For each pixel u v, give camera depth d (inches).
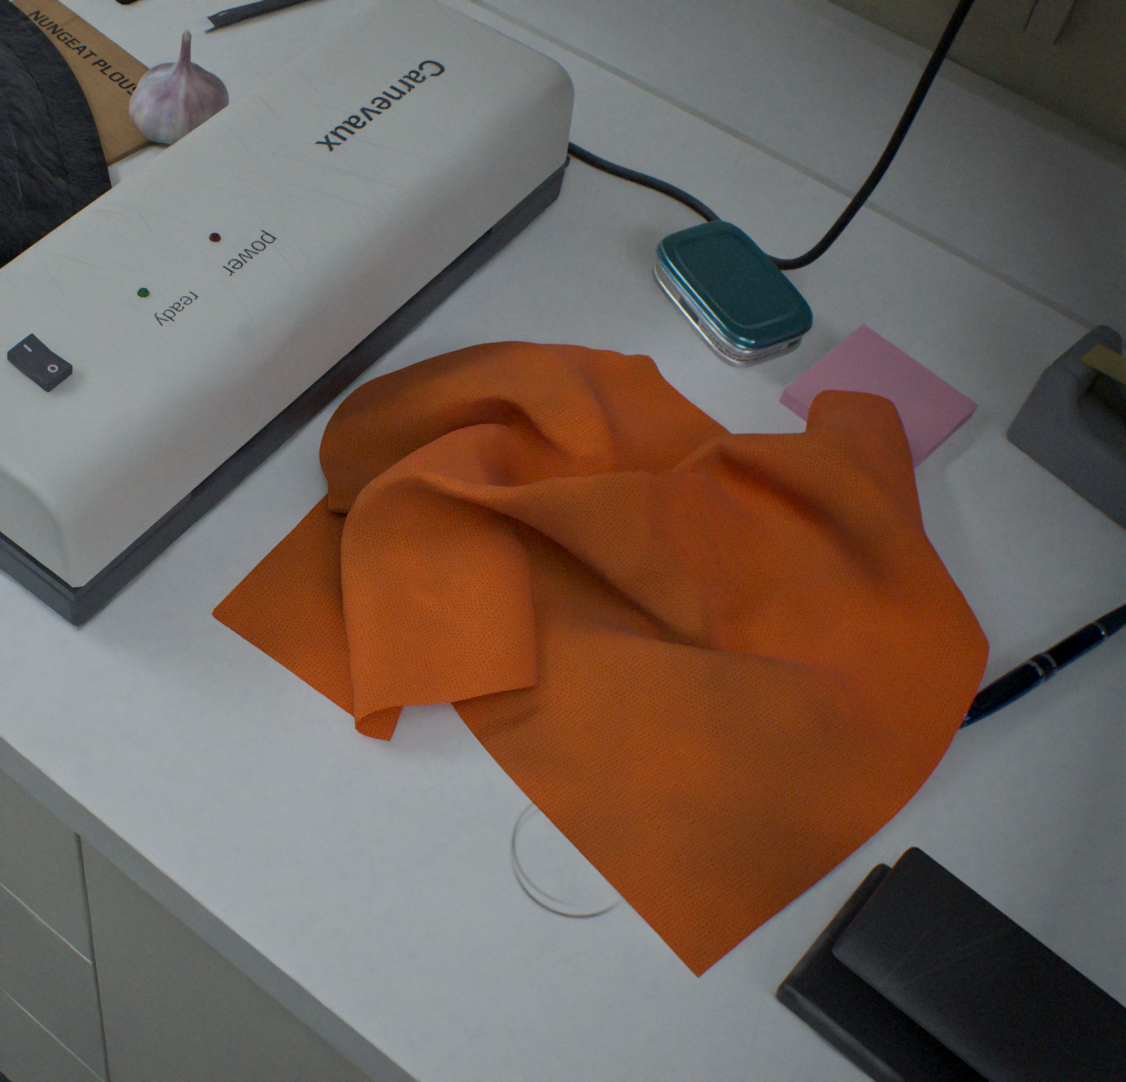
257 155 30.91
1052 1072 21.20
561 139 33.67
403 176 30.59
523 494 27.22
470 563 28.52
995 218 33.78
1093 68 31.14
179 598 29.21
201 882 25.89
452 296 33.89
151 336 27.99
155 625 28.86
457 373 30.58
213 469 29.14
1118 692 28.11
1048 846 26.26
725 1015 24.54
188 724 27.65
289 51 38.92
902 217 35.48
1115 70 30.84
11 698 27.92
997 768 27.17
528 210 34.33
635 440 30.85
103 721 27.67
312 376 30.30
